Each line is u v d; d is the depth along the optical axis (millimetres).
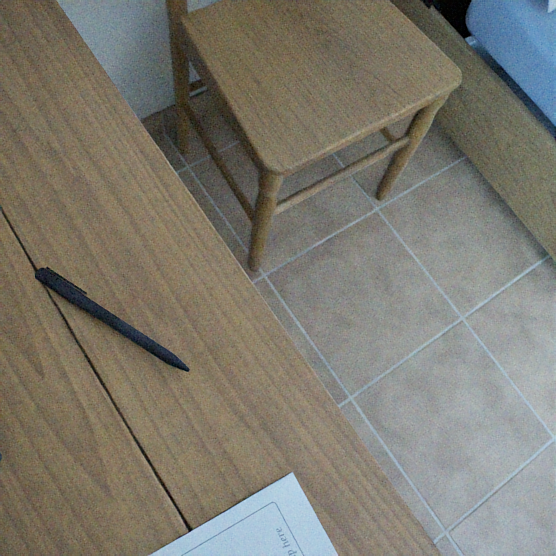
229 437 401
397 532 392
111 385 403
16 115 470
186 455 393
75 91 486
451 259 1340
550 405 1242
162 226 451
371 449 1161
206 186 1328
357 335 1244
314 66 928
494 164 1328
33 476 375
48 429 387
